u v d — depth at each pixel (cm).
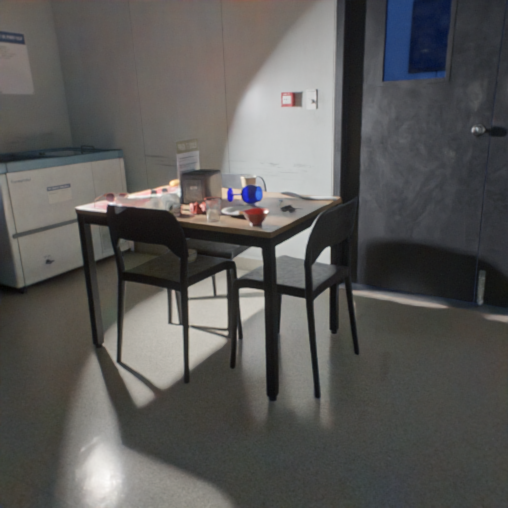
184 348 241.4
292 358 263.8
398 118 320.6
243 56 356.5
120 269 255.7
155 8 383.8
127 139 430.0
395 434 204.7
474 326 295.7
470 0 287.7
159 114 406.4
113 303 344.3
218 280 380.7
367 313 315.5
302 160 352.7
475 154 304.0
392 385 238.0
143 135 419.9
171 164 412.9
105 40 415.3
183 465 191.1
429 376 245.1
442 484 179.8
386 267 348.3
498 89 290.7
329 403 225.1
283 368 254.4
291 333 291.5
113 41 411.4
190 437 206.1
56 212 374.8
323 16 322.0
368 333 289.2
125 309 333.6
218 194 270.3
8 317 329.1
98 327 279.7
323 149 342.8
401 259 341.6
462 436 203.6
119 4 399.5
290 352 270.0
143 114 414.6
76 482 186.3
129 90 415.7
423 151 317.9
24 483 187.8
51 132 444.5
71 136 462.3
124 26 402.3
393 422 211.9
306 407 222.6
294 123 349.0
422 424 210.6
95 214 256.3
